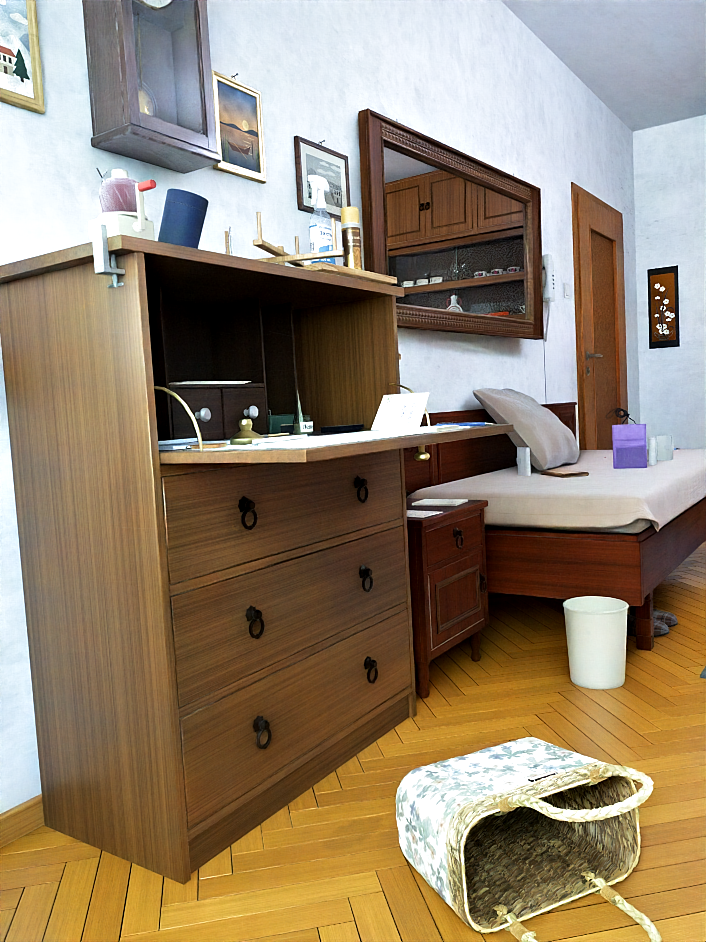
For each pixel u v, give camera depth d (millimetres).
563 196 4204
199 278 1537
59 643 1478
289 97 2253
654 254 5379
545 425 3122
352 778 1697
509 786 1248
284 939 1192
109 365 1321
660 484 2485
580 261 4362
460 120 3172
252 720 1491
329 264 2159
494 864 1334
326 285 1712
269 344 1996
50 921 1267
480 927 1160
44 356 1419
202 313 1924
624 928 1175
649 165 5341
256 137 2118
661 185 5311
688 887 1263
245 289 1705
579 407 4394
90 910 1289
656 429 5483
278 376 1990
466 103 3218
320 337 2053
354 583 1781
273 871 1370
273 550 1543
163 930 1229
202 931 1221
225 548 1430
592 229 4542
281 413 1996
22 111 1551
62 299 1374
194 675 1365
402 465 1960
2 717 1515
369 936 1189
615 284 4959
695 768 1658
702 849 1365
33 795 1570
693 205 5212
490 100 3417
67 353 1381
